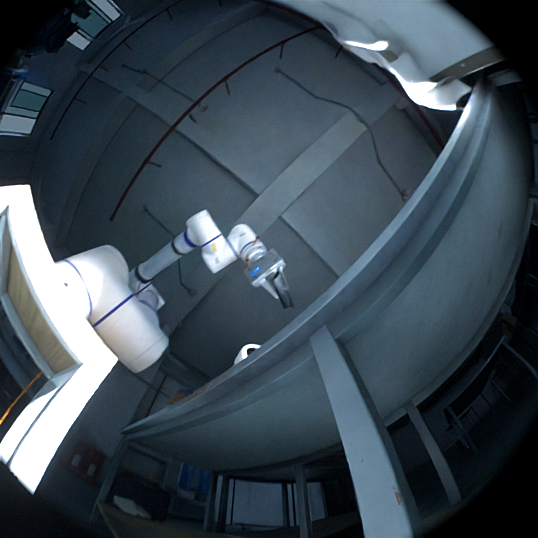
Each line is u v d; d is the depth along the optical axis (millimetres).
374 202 2801
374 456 78
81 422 1227
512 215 197
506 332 1443
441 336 318
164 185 2778
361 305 256
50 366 221
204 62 2024
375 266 262
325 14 148
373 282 266
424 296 279
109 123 2066
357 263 282
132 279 869
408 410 384
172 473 1536
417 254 215
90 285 305
